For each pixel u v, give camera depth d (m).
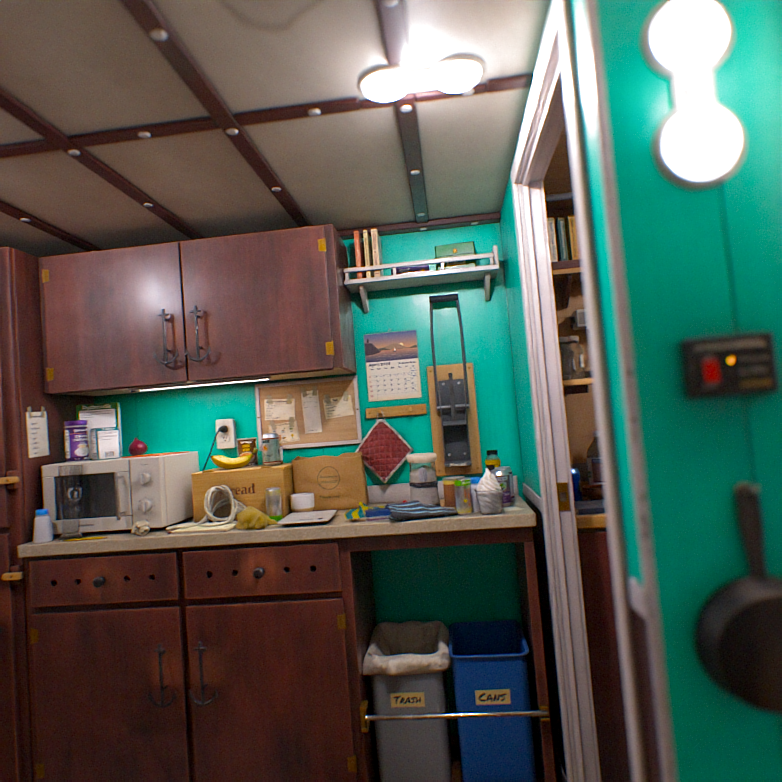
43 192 1.885
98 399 2.607
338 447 2.486
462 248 2.342
